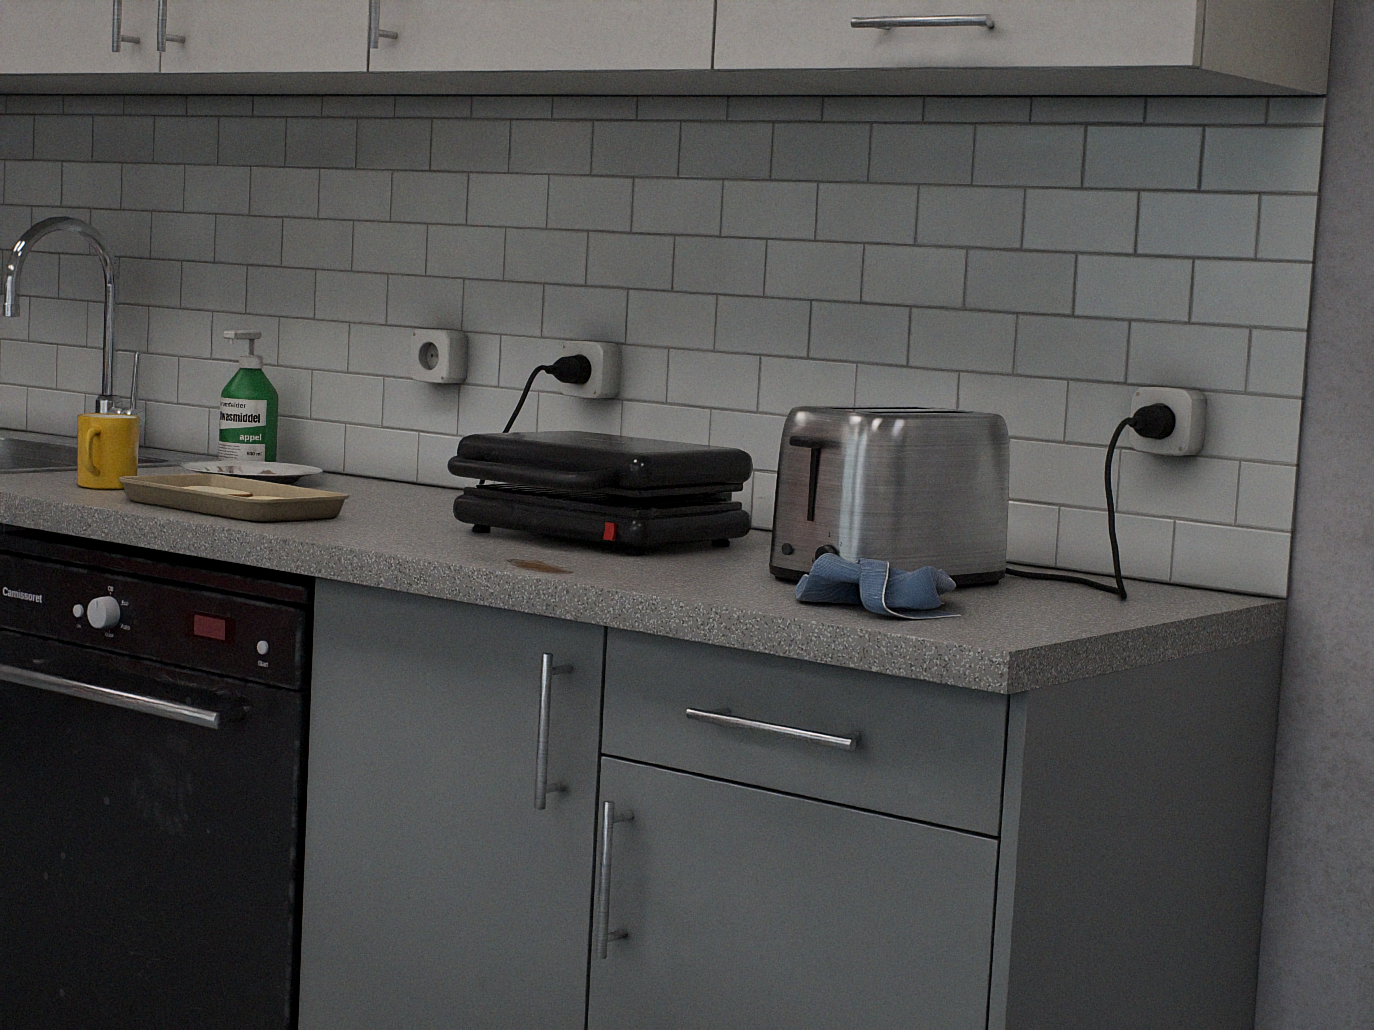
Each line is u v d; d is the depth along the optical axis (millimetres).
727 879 2513
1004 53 2554
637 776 2579
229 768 2949
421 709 2766
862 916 2413
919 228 3006
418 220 3518
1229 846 2686
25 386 4081
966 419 2670
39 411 4062
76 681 3031
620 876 2599
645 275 3270
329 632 2850
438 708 2750
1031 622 2453
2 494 3146
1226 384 2768
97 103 3935
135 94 3890
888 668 2333
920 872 2369
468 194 3456
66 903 3151
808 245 3107
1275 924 2772
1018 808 2299
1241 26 2500
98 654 3088
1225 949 2706
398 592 2779
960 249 2972
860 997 2419
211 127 3774
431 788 2762
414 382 3538
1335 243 2691
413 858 2785
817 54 2696
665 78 2944
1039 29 2527
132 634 3040
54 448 3863
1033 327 2915
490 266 3438
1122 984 2510
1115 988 2498
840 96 3076
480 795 2717
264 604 2893
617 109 3285
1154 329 2819
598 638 2602
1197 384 2790
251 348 3617
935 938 2362
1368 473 2680
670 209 3239
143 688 3039
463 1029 2750
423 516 3128
